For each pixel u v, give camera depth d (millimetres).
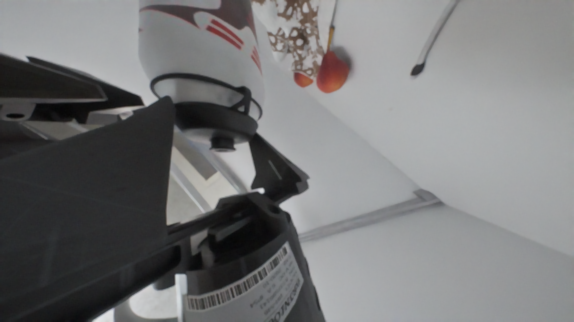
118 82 436
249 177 694
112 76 415
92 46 342
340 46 199
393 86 186
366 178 488
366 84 224
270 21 209
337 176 525
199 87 53
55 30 295
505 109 117
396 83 179
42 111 93
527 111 108
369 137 408
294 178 87
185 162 1067
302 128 542
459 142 180
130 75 436
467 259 254
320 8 167
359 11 140
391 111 233
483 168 186
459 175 236
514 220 225
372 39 154
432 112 174
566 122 97
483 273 226
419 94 167
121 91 82
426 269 273
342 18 161
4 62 52
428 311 220
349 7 145
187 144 1210
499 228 271
